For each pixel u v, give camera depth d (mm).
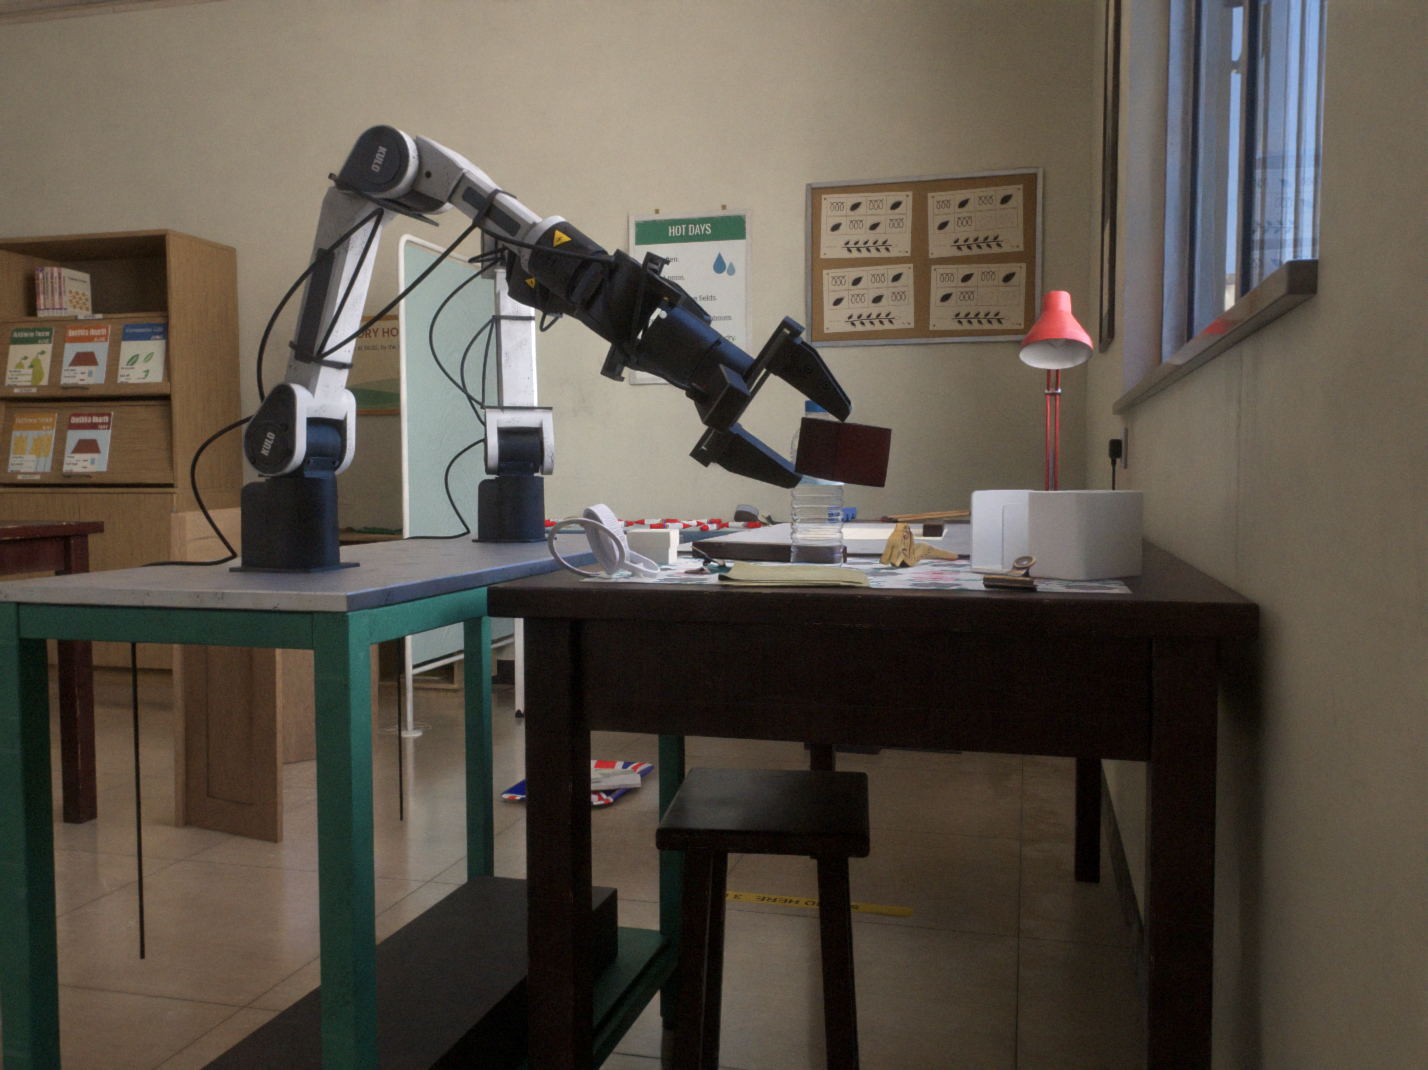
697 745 3729
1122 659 999
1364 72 718
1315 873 811
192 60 5030
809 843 1363
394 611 1013
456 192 1076
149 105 5096
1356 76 735
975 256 4251
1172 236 2484
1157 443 1841
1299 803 859
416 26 4761
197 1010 1905
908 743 1050
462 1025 1304
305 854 2679
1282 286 841
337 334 1142
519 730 3957
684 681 1099
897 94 4299
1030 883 2473
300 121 4918
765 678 1079
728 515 4553
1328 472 787
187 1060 1744
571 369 4680
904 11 4276
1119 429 2628
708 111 4480
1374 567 680
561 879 1123
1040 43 4165
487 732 1894
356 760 958
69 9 5146
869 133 4333
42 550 2824
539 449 1634
